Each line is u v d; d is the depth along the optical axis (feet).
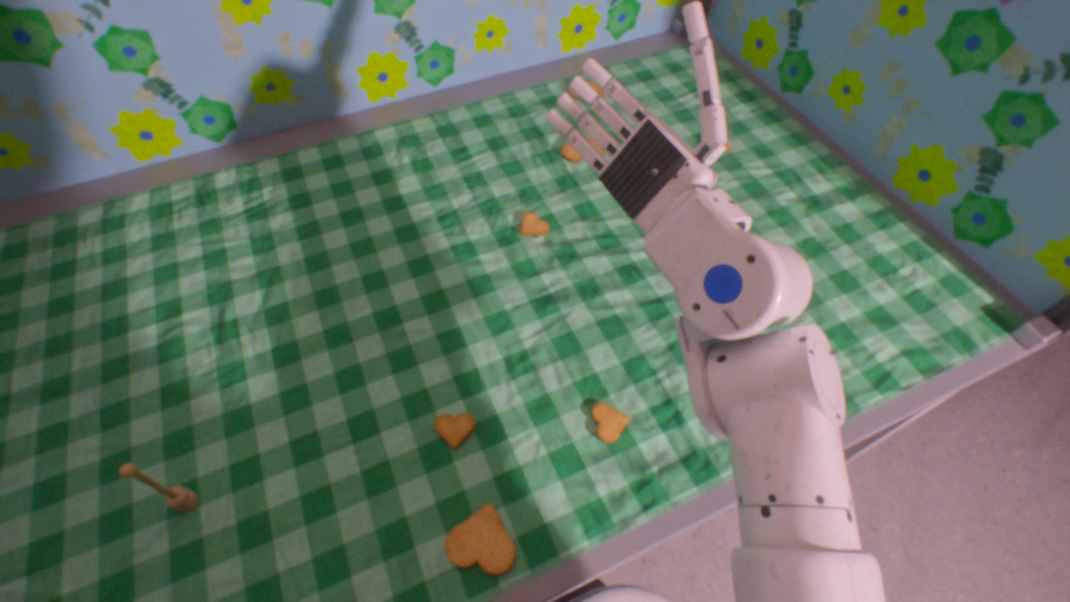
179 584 1.695
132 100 2.548
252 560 1.734
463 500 1.839
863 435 1.969
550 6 3.069
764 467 1.249
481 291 2.339
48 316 2.271
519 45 3.176
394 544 1.760
